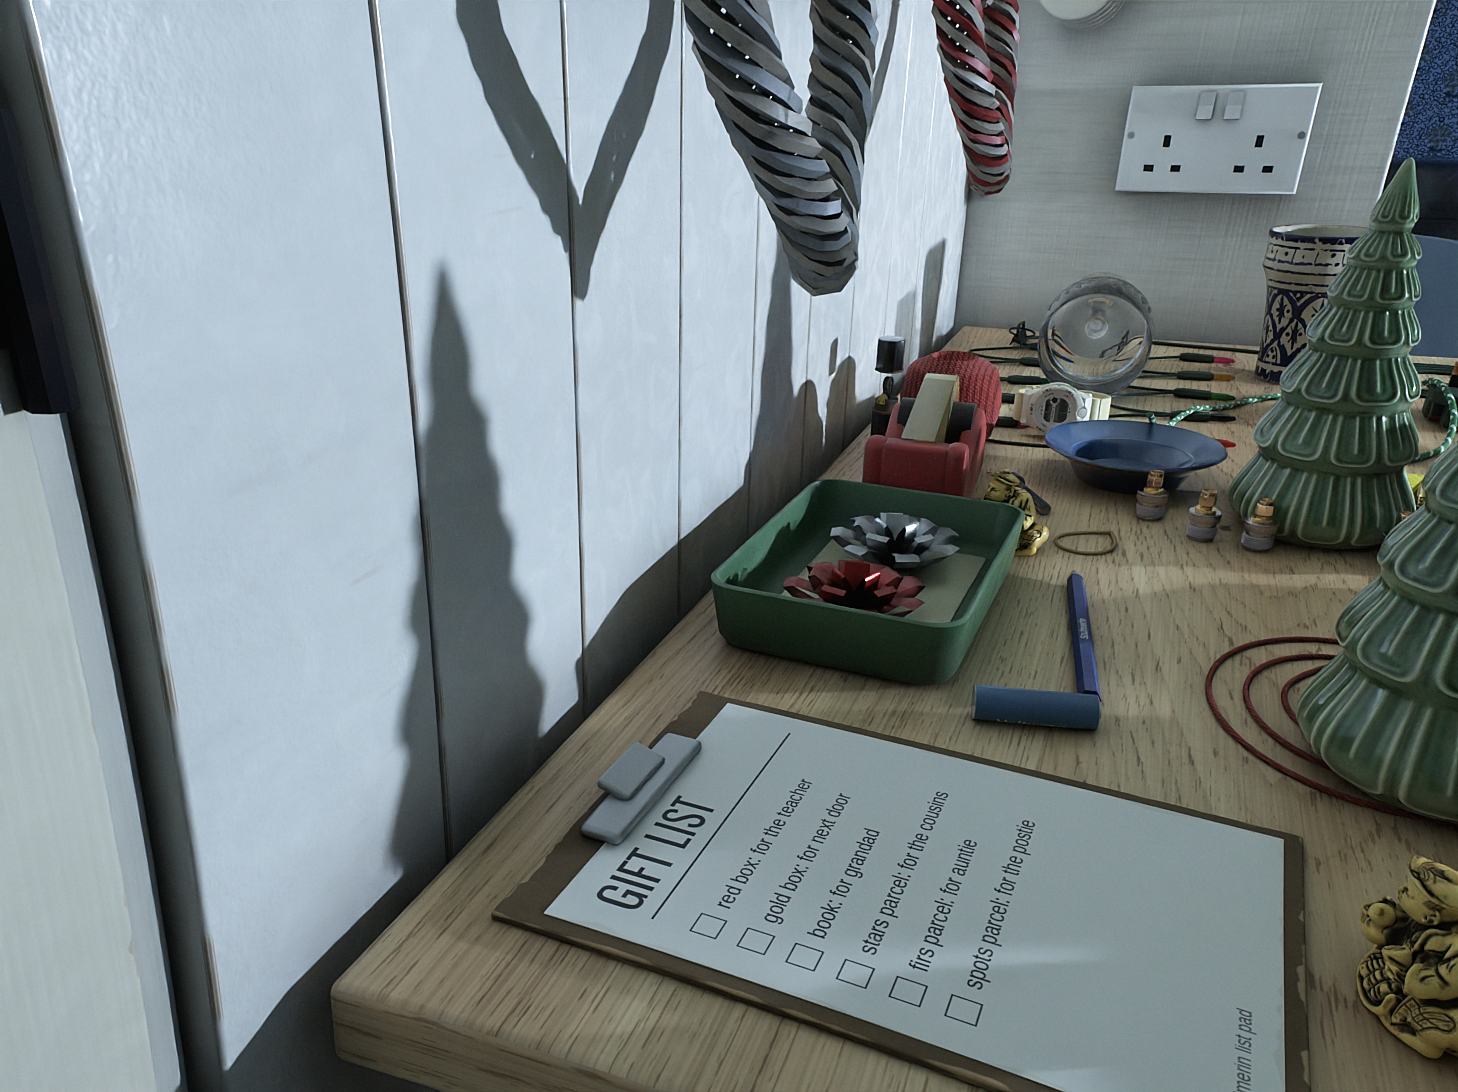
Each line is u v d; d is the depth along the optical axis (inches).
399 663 15.24
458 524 16.01
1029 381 40.61
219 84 11.23
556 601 19.12
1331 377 26.42
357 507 13.93
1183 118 43.49
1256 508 27.05
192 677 11.97
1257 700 20.96
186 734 12.03
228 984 13.30
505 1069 13.64
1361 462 26.39
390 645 14.99
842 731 19.34
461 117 14.74
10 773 9.78
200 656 12.02
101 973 11.02
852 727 19.49
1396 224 25.64
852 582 22.73
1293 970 14.74
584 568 19.91
